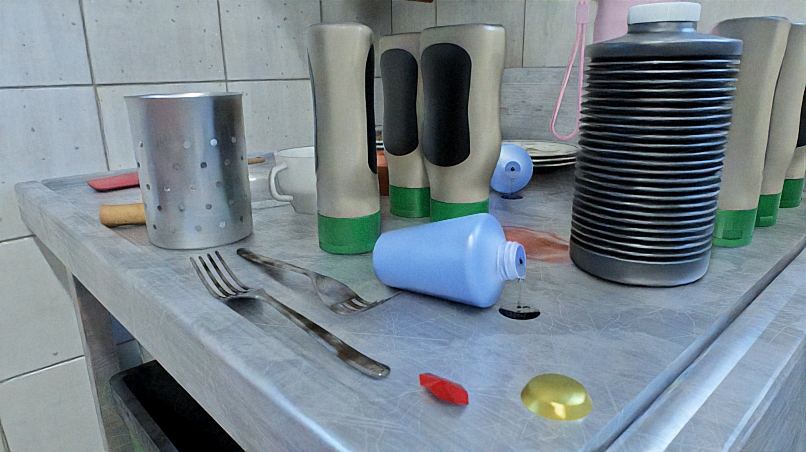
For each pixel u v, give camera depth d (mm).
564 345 293
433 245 331
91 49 754
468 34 424
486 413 237
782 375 279
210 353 282
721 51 320
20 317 759
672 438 231
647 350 287
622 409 237
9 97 700
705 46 317
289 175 551
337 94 398
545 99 861
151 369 810
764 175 482
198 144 440
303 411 222
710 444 227
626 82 336
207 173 449
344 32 384
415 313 335
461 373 268
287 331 315
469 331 311
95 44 756
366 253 448
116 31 771
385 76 535
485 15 944
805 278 400
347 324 322
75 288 736
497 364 276
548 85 852
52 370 801
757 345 306
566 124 843
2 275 734
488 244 321
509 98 910
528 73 873
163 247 466
